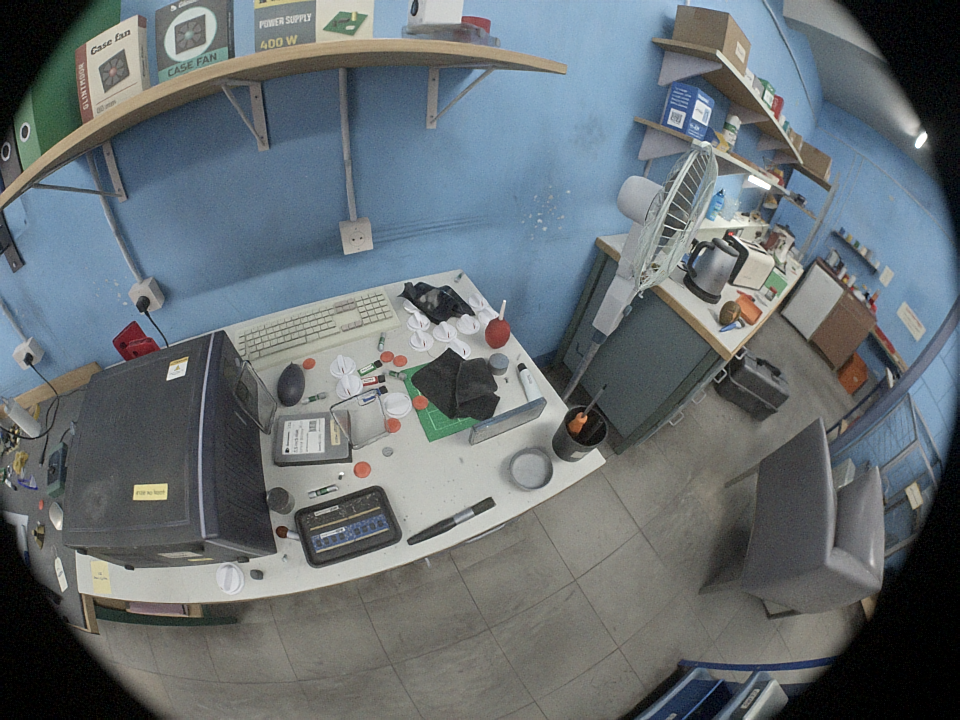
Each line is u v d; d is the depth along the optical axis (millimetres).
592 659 662
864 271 1492
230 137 430
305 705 427
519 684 607
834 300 1779
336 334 695
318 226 670
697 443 1396
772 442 1355
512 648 727
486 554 1019
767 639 456
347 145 554
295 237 659
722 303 918
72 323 386
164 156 366
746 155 1238
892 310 1148
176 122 339
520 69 404
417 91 545
